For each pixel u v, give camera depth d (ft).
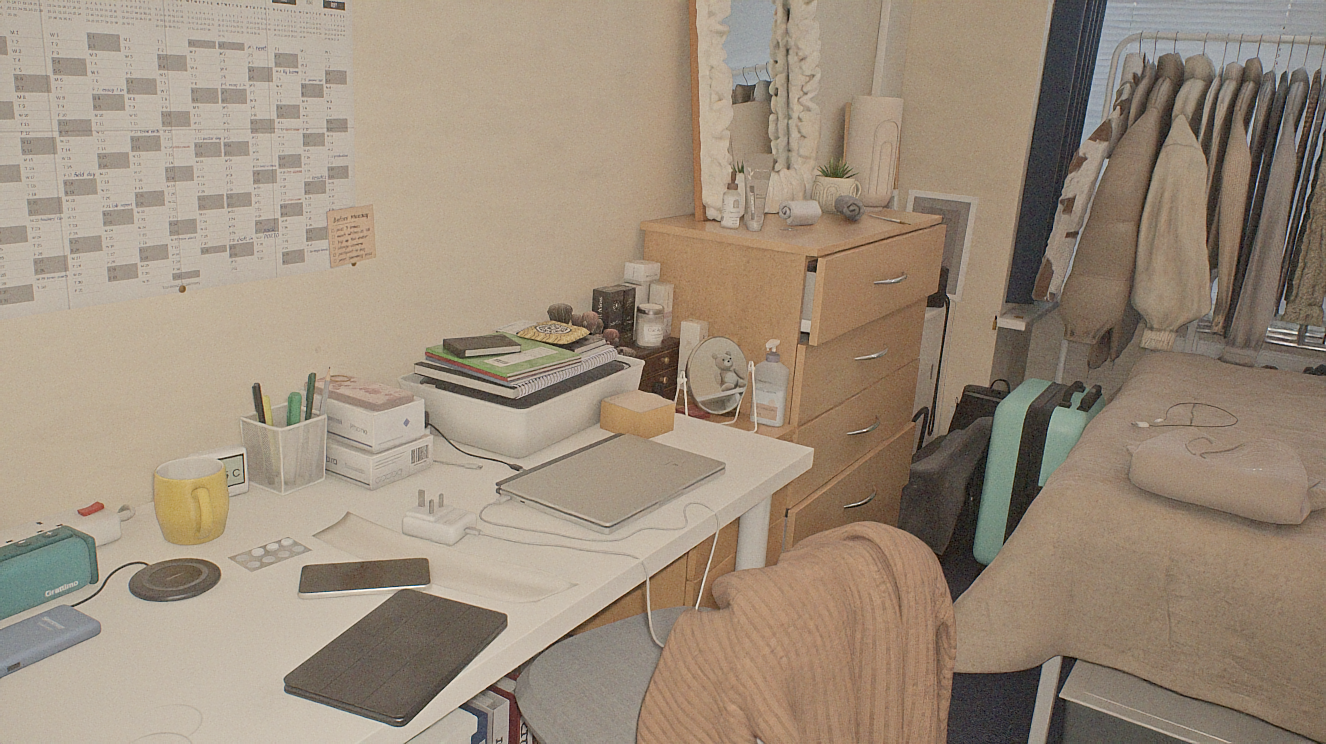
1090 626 6.381
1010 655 6.346
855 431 8.008
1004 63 10.589
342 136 5.070
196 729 3.022
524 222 6.388
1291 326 11.514
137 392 4.423
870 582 3.865
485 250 6.134
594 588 3.990
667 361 7.121
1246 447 6.622
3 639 3.311
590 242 7.025
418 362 5.508
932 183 11.235
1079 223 10.457
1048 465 8.906
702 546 6.197
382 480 4.781
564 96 6.475
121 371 4.342
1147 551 6.098
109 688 3.187
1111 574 6.232
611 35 6.761
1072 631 6.426
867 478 8.473
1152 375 9.111
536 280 6.605
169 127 4.303
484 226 6.084
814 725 3.826
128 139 4.166
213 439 4.792
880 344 8.250
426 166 5.592
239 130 4.583
